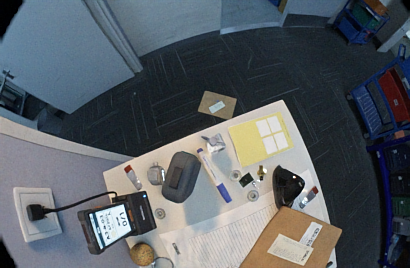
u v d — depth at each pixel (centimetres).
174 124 122.5
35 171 13.3
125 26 90.5
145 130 121.6
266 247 29.1
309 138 119.0
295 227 29.5
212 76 132.4
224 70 133.9
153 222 30.0
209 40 143.7
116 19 78.3
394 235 65.4
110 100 129.2
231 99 126.6
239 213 31.7
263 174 32.8
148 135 120.6
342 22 136.2
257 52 139.7
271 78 132.2
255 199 31.5
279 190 29.4
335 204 104.6
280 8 157.0
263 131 35.3
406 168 61.6
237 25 150.5
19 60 33.6
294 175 27.5
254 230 30.6
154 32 111.7
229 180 33.5
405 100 62.1
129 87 131.7
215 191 32.9
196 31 130.7
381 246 81.9
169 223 31.2
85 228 14.3
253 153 34.2
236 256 29.1
